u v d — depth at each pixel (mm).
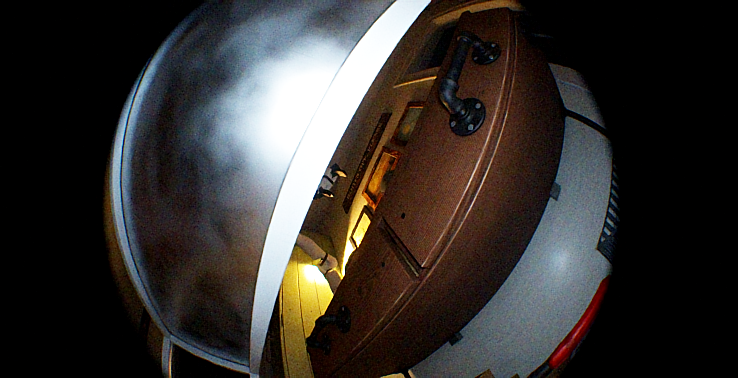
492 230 244
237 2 53
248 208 179
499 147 179
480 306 416
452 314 349
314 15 105
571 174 242
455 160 217
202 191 152
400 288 249
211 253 184
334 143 149
